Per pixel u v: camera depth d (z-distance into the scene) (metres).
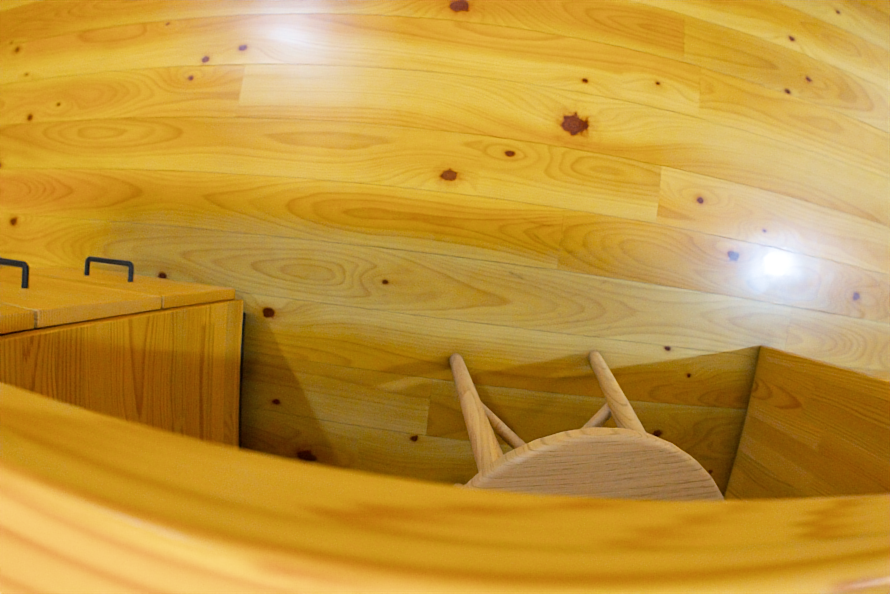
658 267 0.756
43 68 0.727
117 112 0.738
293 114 0.739
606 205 0.748
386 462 0.791
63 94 0.733
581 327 0.767
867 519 0.062
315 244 0.759
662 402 0.777
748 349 0.767
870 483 0.451
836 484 0.512
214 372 0.638
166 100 0.736
